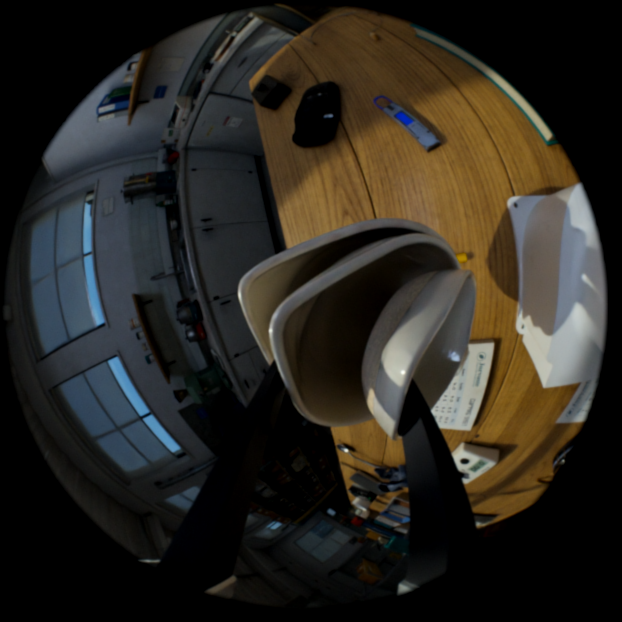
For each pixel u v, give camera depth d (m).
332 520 2.674
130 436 0.868
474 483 0.095
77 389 0.499
